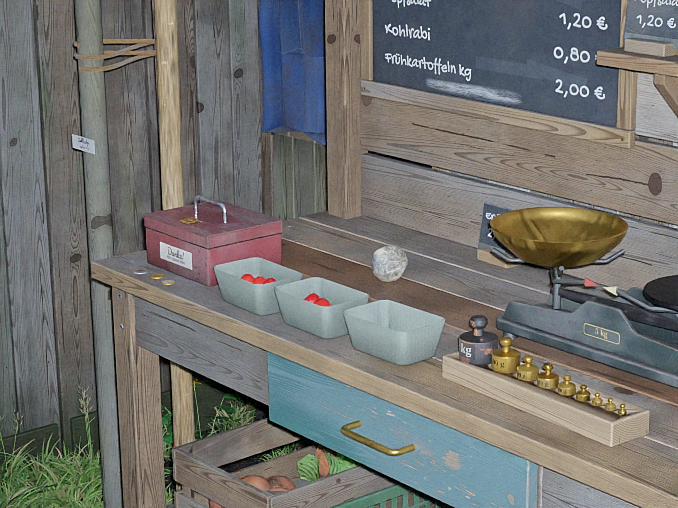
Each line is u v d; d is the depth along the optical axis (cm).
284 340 243.9
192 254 272.6
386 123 304.8
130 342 286.9
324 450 301.1
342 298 250.5
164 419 403.1
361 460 236.9
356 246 294.7
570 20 261.9
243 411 430.1
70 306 391.1
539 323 237.3
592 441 203.7
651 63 232.3
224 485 281.4
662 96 251.0
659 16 235.6
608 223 242.6
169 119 323.5
